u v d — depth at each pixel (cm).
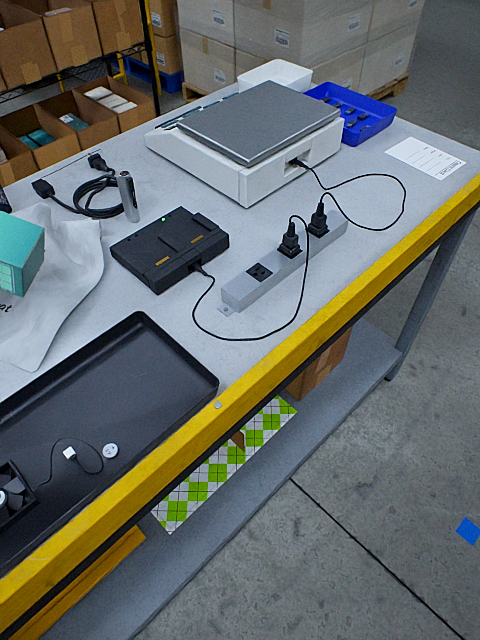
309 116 91.4
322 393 142.7
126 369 65.9
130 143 105.9
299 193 92.8
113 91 252.1
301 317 72.2
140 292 76.0
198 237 80.1
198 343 69.2
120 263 79.5
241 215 88.5
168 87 314.6
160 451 51.7
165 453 51.5
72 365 65.5
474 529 135.0
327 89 117.9
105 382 64.6
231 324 71.5
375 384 146.1
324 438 134.7
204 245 77.8
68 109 243.0
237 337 69.9
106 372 65.6
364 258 80.6
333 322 66.4
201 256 77.5
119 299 75.0
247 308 73.5
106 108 223.9
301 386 133.8
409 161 99.9
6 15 192.0
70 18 179.0
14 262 42.0
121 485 49.3
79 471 56.4
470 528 135.2
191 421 54.0
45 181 93.2
